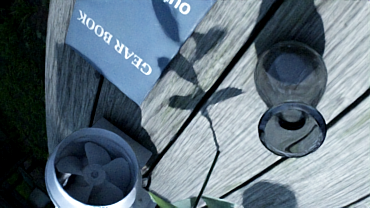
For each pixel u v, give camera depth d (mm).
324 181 268
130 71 276
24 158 2777
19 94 2101
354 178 244
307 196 296
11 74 1945
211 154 324
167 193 441
